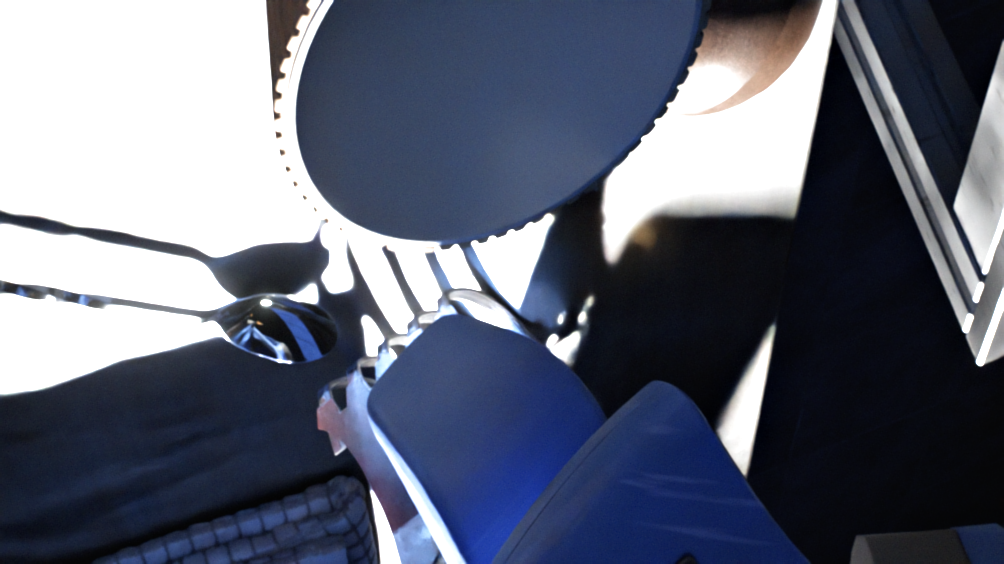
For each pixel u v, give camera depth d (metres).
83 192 0.476
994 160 0.688
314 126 0.338
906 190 0.793
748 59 0.439
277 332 0.555
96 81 0.445
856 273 2.464
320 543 0.637
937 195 0.755
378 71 0.369
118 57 0.441
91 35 0.432
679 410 0.356
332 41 0.361
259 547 0.637
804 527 3.163
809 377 2.674
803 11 0.437
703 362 0.693
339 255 0.544
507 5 0.380
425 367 0.426
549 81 0.370
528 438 0.393
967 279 0.741
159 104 0.460
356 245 0.543
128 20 0.433
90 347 0.533
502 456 0.391
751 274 0.652
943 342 2.758
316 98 0.344
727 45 0.436
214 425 0.594
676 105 0.462
